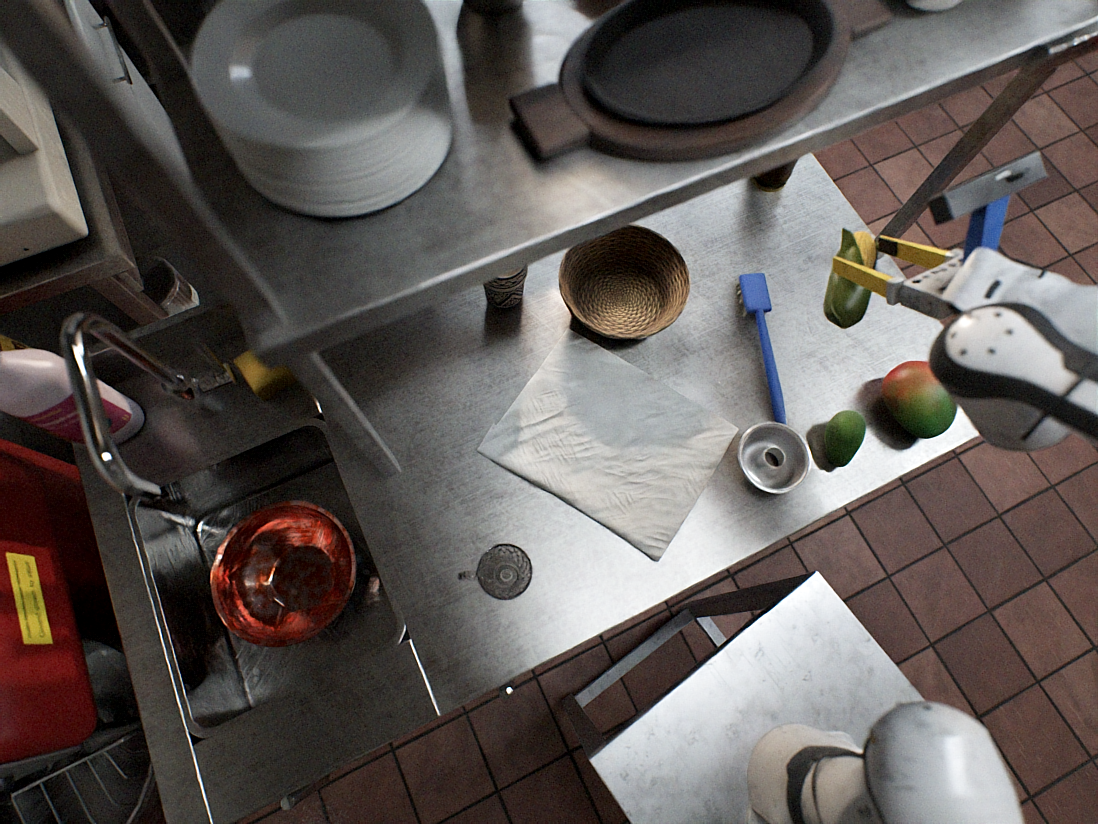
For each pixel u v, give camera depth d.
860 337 1.048
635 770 0.853
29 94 1.066
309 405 0.985
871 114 0.593
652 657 1.720
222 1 0.489
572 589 0.903
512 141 0.565
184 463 0.949
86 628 1.237
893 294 0.775
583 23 0.615
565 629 0.884
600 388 1.005
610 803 1.600
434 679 0.858
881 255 1.083
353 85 0.482
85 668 0.900
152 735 0.827
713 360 1.027
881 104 0.590
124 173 0.327
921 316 1.064
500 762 1.626
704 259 1.090
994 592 1.799
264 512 1.020
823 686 0.894
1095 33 0.626
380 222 0.533
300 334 0.497
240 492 1.087
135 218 1.756
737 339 1.041
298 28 0.500
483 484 0.950
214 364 0.880
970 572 1.817
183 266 1.859
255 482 1.079
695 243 1.101
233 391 0.989
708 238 1.105
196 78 0.463
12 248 1.008
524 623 0.886
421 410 0.986
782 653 0.907
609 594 0.901
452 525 0.928
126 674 1.238
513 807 1.593
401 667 0.862
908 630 1.759
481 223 0.535
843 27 0.590
